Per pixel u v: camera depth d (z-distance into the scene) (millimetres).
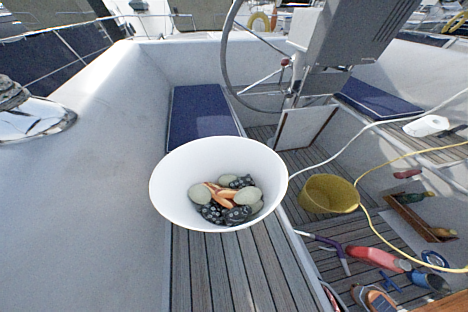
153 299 341
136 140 498
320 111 817
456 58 804
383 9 440
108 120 435
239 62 1126
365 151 964
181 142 671
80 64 1775
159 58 1000
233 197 409
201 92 1010
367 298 532
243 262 412
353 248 675
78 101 413
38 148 287
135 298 295
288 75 1293
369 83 1190
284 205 951
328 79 640
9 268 188
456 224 648
